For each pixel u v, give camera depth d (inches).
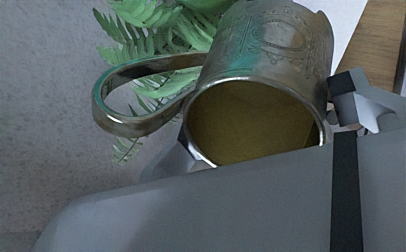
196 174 4.12
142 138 25.06
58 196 17.03
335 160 3.02
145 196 4.29
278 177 3.33
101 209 4.61
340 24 18.76
